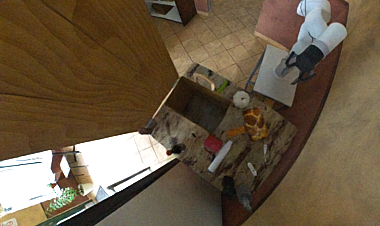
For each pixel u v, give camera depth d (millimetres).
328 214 198
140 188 537
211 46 1743
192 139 756
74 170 2266
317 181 308
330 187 245
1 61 55
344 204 172
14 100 90
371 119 194
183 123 776
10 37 53
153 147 1804
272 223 366
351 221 131
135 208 404
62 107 190
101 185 2011
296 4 785
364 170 165
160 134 804
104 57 224
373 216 92
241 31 1659
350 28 386
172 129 788
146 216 400
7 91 76
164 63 497
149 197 511
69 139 249
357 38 319
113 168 1956
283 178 504
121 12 179
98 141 2093
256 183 650
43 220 971
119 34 217
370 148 171
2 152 87
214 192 971
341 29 195
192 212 584
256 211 511
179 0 1371
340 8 498
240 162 683
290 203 361
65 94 183
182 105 730
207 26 1792
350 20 391
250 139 657
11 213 635
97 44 187
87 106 261
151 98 615
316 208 246
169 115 801
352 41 358
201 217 581
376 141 159
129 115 511
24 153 131
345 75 375
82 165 2187
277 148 641
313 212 247
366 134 198
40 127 154
